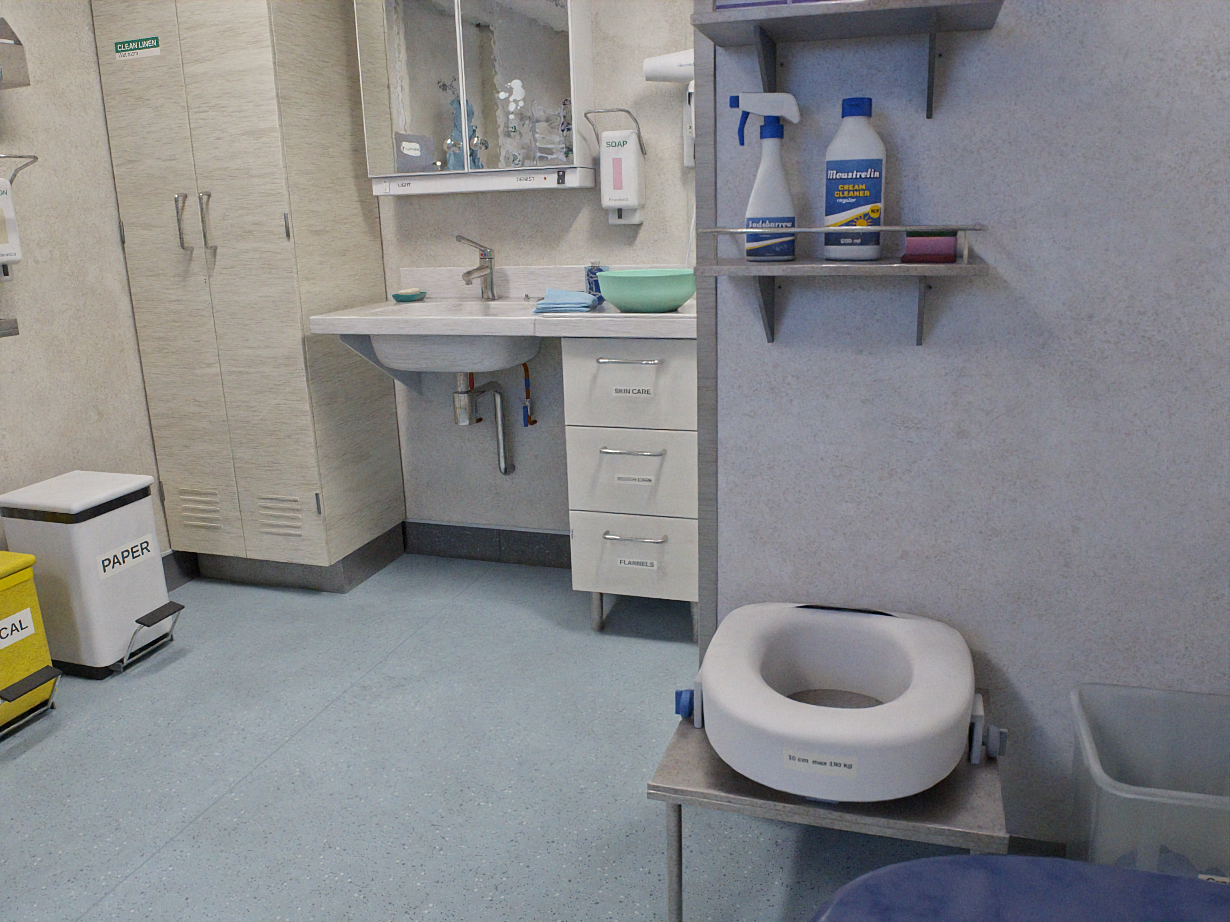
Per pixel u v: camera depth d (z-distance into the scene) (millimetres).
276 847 1600
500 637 2392
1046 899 774
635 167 2408
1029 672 1452
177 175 2422
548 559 2881
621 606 2559
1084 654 1418
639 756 1850
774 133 1259
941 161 1302
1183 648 1370
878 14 1129
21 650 1968
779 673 1447
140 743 1933
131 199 2487
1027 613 1429
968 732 1353
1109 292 1279
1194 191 1215
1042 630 1429
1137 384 1298
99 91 2432
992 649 1461
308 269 2447
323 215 2495
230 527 2675
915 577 1469
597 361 2124
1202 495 1308
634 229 2543
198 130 2367
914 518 1445
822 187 1360
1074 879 798
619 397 2171
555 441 2781
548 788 1754
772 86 1305
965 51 1256
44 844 1609
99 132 2443
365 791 1757
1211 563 1328
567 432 2235
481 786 1765
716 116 1380
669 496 2197
